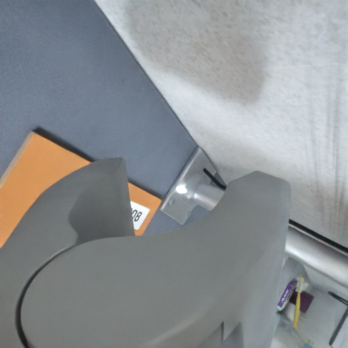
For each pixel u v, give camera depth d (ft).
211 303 0.307
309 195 1.424
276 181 0.519
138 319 0.294
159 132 1.405
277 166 1.318
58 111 0.993
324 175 1.136
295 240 1.460
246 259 0.347
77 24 0.927
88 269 0.345
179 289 0.318
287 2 0.565
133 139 1.298
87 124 1.095
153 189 1.552
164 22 0.835
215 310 0.314
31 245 0.380
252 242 0.367
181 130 1.523
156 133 1.392
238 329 0.390
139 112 1.260
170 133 1.468
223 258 0.348
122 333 0.284
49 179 1.047
